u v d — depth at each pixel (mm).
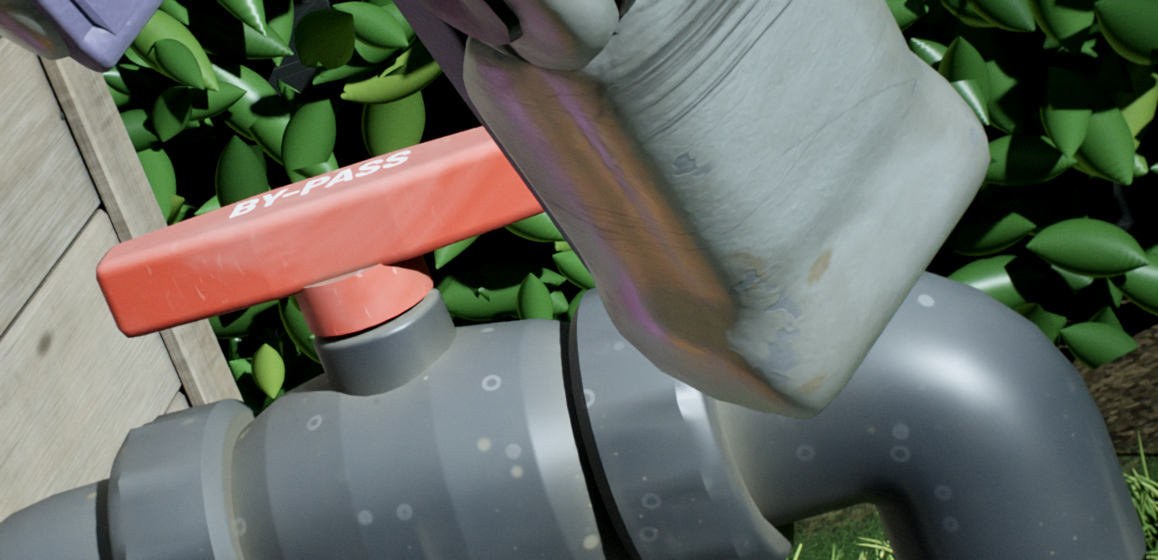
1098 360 2558
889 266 153
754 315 149
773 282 148
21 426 1775
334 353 836
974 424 800
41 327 1839
